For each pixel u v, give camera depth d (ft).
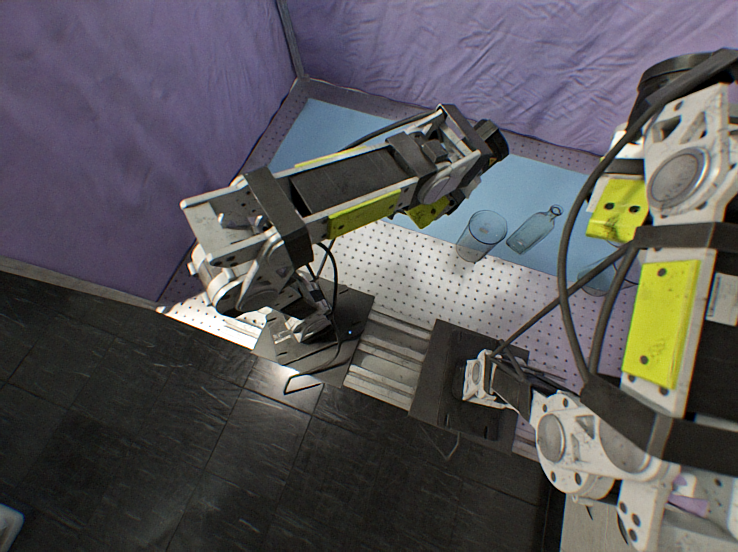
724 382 0.557
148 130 1.881
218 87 2.281
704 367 0.560
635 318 0.665
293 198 0.932
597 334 0.736
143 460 4.418
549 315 2.350
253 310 0.999
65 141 1.492
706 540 0.556
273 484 4.318
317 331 1.878
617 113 2.478
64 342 5.000
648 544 0.554
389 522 4.167
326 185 0.875
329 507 4.225
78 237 1.695
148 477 4.345
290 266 0.920
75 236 1.679
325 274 2.463
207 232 0.730
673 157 0.636
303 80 3.207
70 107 1.467
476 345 2.090
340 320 2.148
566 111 2.601
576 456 0.762
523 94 2.604
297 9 2.610
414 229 2.600
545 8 2.016
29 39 1.260
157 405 4.673
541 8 2.025
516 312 2.358
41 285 5.340
